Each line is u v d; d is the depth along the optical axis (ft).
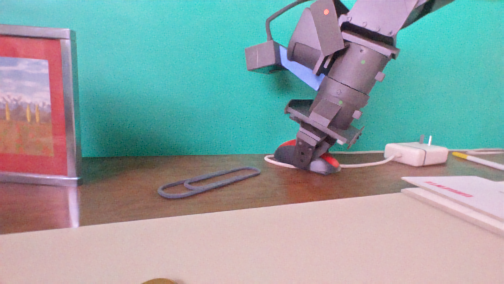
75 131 0.742
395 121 1.831
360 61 0.936
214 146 1.384
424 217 0.708
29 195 0.693
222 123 1.376
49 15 1.034
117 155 1.220
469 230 0.650
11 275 0.395
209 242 0.518
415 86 1.837
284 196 0.813
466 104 2.079
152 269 0.430
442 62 1.890
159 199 0.725
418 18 0.978
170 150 1.305
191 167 1.050
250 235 0.555
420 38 1.769
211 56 1.291
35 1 1.011
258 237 0.549
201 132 1.345
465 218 0.710
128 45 1.152
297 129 1.551
